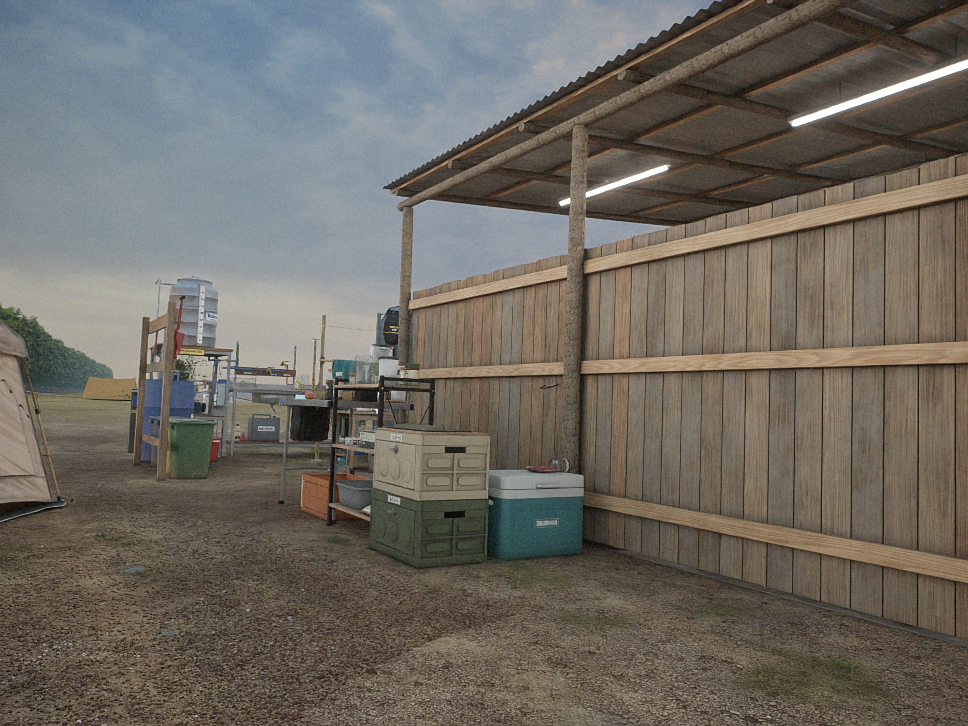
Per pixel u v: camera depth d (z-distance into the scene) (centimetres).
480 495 361.8
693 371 361.9
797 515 309.1
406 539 353.6
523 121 476.9
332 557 361.1
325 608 271.6
